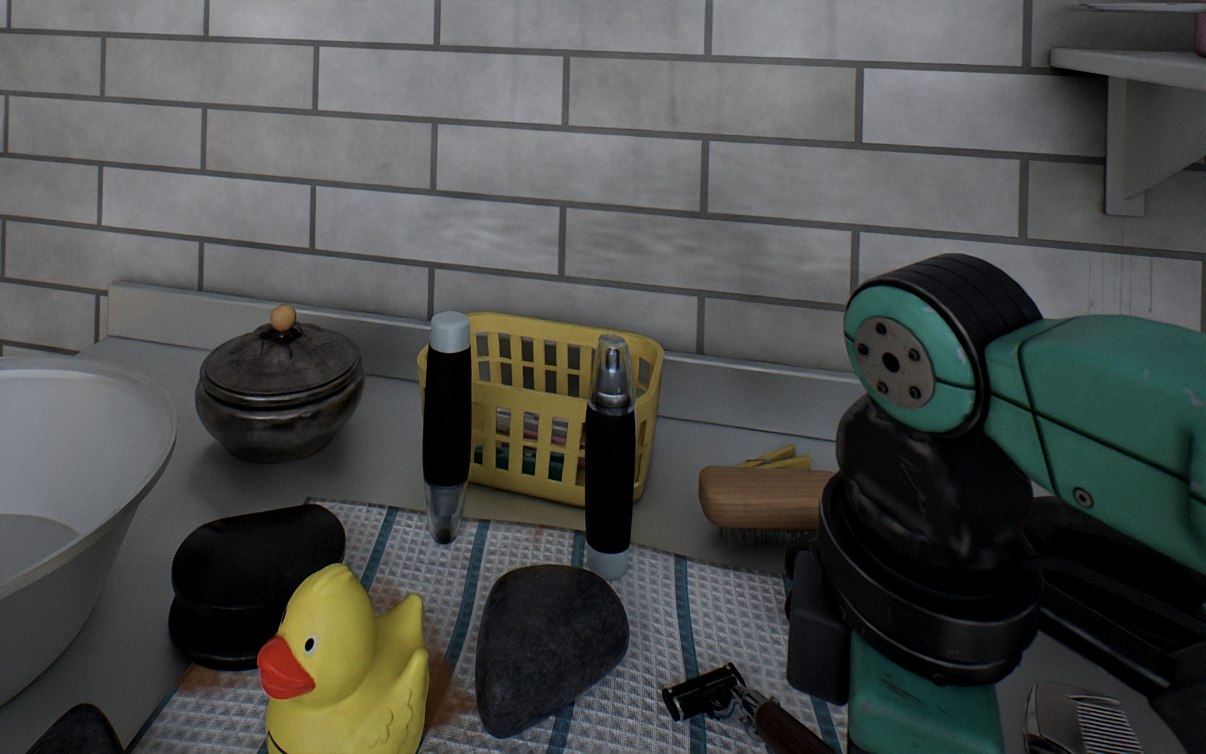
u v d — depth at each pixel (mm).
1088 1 577
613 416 444
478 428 604
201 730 351
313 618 324
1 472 498
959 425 203
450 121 693
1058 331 191
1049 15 583
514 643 365
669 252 647
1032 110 585
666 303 647
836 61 618
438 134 695
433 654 396
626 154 656
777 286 627
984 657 204
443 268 693
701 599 435
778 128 628
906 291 213
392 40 706
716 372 622
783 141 627
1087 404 176
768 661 396
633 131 655
